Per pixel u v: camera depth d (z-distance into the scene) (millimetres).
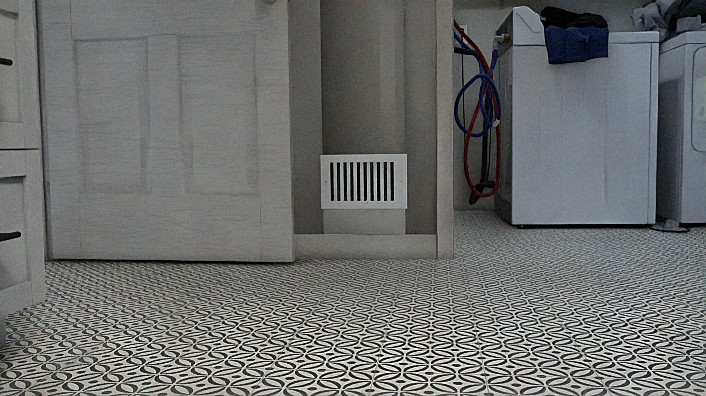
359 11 2476
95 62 2460
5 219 1325
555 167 3282
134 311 1767
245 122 2389
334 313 1718
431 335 1509
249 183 2405
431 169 2487
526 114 3274
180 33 2399
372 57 2483
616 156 3256
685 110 3250
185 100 2423
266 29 2350
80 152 2500
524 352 1378
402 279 2137
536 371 1263
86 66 2466
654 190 3255
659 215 3622
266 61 2358
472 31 4229
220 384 1217
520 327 1565
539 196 3298
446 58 2440
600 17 3409
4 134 1310
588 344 1427
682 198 3283
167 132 2434
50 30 2475
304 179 2548
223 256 2436
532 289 1967
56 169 2512
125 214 2483
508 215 3439
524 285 2023
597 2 4126
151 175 2461
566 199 3290
